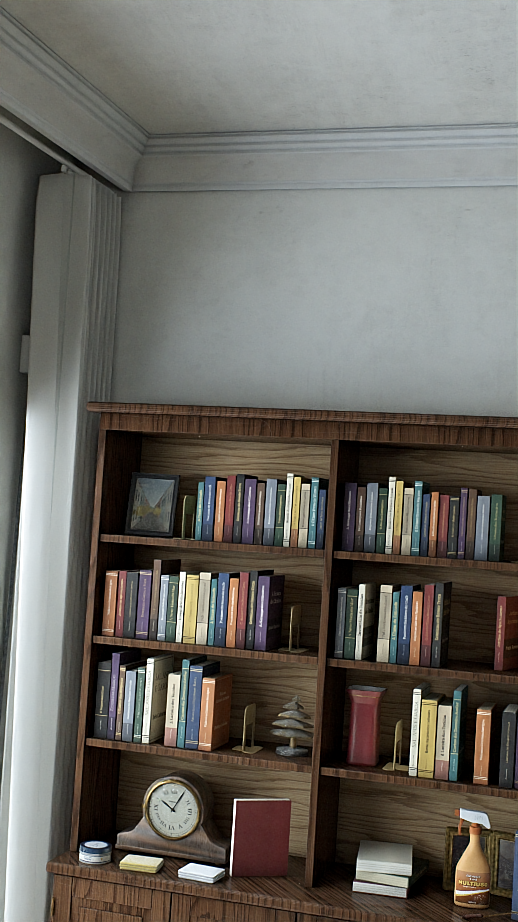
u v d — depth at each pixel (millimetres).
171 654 3740
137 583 3635
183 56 3221
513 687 3547
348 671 3688
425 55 3109
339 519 3499
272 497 3548
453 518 3395
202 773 3798
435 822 3586
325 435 3459
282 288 3851
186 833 3566
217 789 3781
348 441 3498
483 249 3678
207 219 3938
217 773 3784
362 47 3083
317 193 3838
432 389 3695
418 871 3427
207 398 3899
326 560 3435
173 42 3129
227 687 3656
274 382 3839
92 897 3441
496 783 3336
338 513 3484
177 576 3616
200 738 3542
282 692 3742
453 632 3606
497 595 3577
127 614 3638
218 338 3901
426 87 3335
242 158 3874
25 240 3771
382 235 3770
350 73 3267
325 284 3812
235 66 3269
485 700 3567
